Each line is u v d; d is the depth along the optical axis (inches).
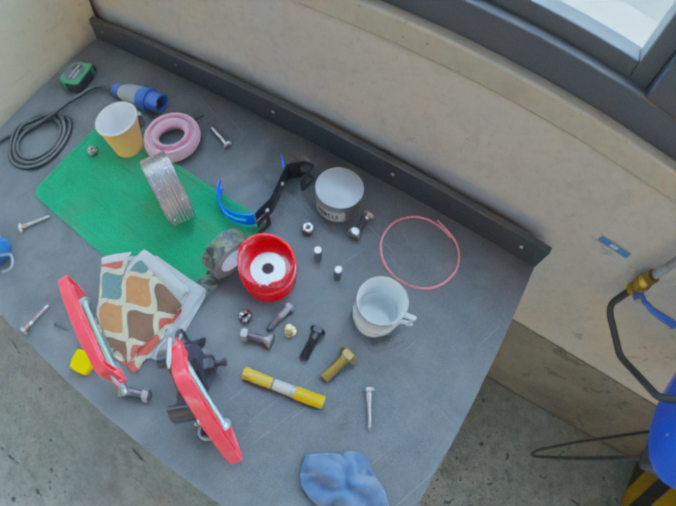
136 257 31.35
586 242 31.03
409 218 34.81
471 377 29.93
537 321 44.20
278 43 32.51
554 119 22.99
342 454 27.00
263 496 26.02
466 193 34.88
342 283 32.31
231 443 25.07
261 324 30.74
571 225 30.65
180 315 30.04
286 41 31.87
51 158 35.20
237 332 30.40
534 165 28.40
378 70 29.51
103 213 33.37
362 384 29.42
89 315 29.19
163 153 29.89
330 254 33.19
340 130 34.55
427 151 33.53
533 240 31.52
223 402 28.38
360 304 30.76
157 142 34.78
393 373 29.83
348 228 34.16
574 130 22.71
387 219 34.66
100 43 41.83
